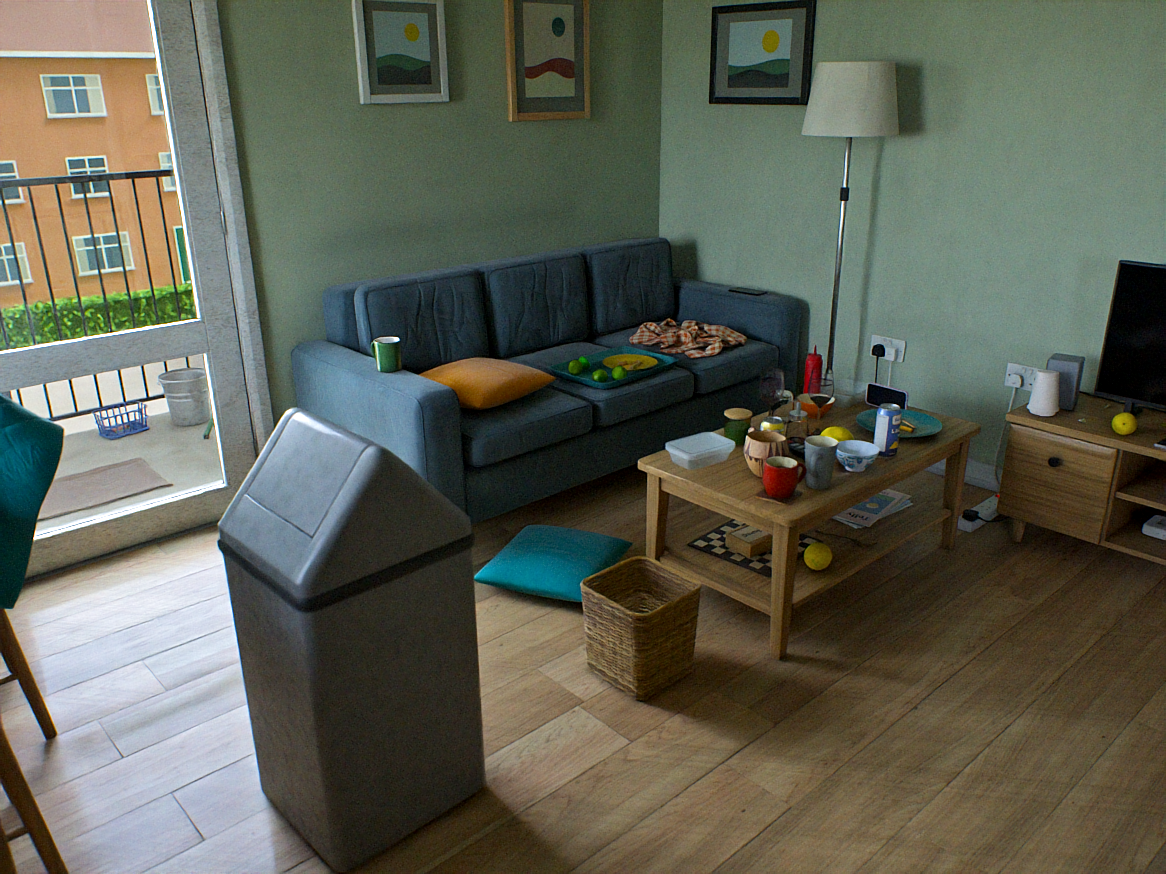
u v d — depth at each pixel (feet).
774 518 7.772
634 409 10.932
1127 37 9.389
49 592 9.484
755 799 6.665
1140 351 9.360
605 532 10.627
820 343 12.979
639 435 11.299
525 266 11.886
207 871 6.103
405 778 6.167
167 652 8.467
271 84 10.089
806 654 8.337
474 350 11.433
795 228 12.818
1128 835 6.316
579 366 11.141
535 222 12.986
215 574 9.799
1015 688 7.844
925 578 9.579
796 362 13.042
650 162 14.174
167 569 9.910
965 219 11.053
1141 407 9.936
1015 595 9.250
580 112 12.921
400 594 5.748
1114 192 9.819
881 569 9.763
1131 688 7.829
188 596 9.384
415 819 6.327
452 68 11.509
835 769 6.949
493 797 6.709
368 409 9.698
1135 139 9.557
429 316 10.982
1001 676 8.003
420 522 5.715
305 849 6.270
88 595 9.421
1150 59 9.290
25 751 7.220
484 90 11.895
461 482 9.551
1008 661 8.207
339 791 5.806
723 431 9.586
